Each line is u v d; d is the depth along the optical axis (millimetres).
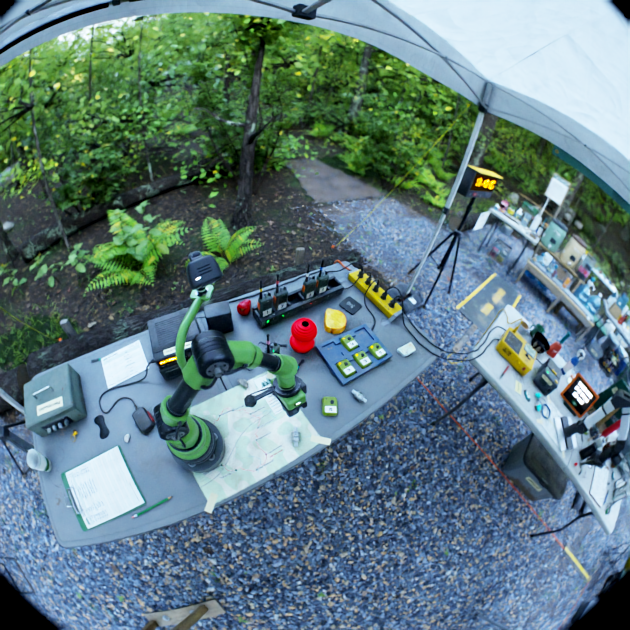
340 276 1388
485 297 2736
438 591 667
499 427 1539
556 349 1127
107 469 521
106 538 348
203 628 402
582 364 2130
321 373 956
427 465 1336
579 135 717
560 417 836
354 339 1081
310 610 626
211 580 686
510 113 1054
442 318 2355
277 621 544
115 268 1976
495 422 1575
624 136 382
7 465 547
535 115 913
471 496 1157
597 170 710
